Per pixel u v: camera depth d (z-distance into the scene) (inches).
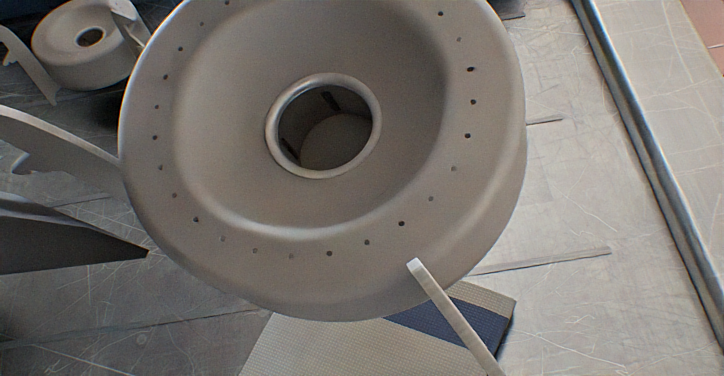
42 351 14.44
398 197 4.27
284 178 4.82
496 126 4.26
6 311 15.15
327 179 4.76
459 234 4.14
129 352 14.11
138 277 15.12
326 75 4.98
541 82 16.50
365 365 12.61
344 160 5.42
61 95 18.89
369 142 4.77
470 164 4.22
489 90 4.33
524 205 14.64
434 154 4.30
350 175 4.74
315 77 4.99
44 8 21.03
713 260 12.55
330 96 5.45
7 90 19.35
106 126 17.93
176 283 14.88
